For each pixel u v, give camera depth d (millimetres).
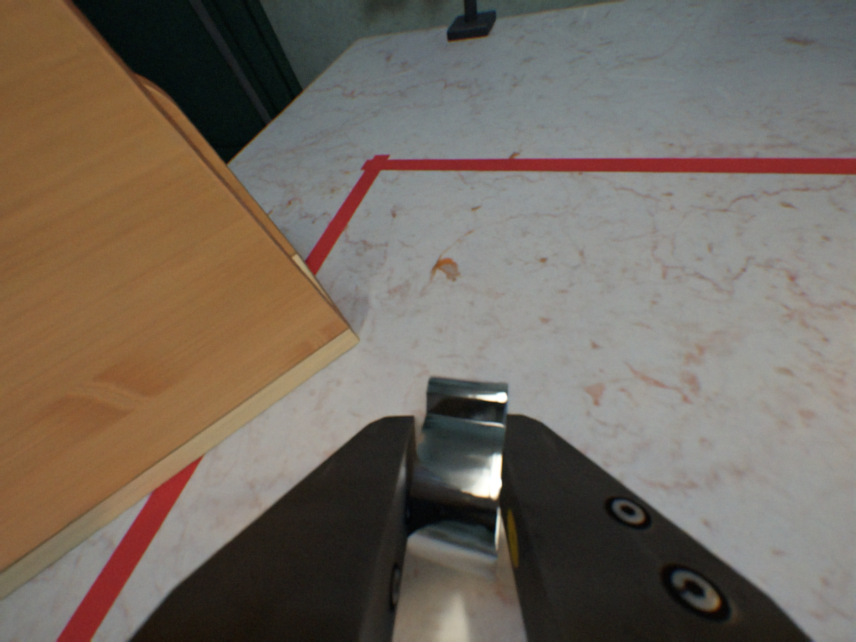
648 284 164
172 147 77
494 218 213
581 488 66
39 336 85
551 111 274
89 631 126
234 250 102
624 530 55
